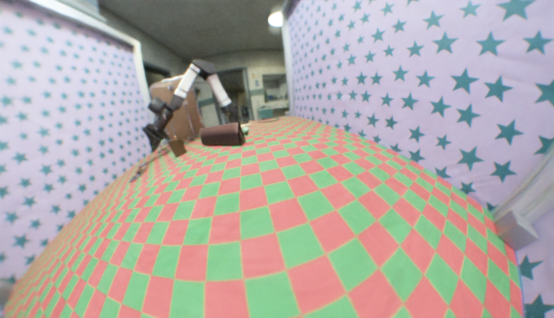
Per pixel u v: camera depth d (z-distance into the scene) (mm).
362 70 212
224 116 3969
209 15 656
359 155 201
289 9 320
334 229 87
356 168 164
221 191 150
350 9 113
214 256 71
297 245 80
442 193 64
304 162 199
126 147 302
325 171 168
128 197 129
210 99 2542
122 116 259
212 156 270
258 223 103
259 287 51
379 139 243
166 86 331
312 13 230
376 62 160
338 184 139
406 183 108
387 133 212
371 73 191
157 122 299
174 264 56
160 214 105
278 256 73
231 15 787
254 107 3032
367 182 131
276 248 79
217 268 62
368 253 58
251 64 2338
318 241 80
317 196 127
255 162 217
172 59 1155
